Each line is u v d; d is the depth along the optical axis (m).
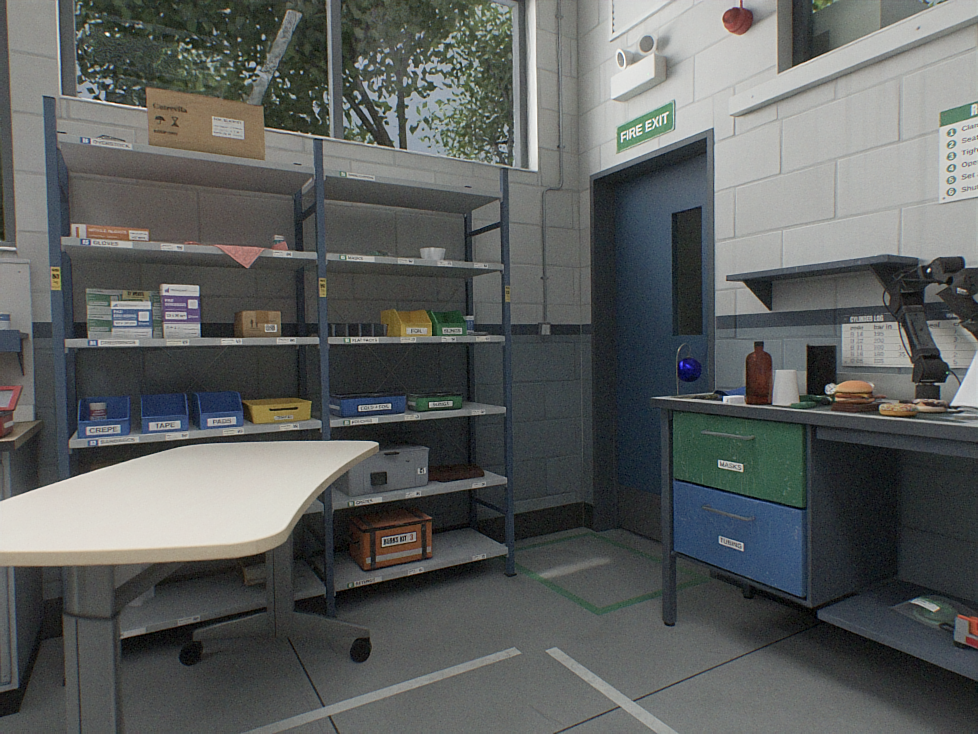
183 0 5.759
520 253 3.430
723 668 2.064
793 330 2.475
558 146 3.528
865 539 2.024
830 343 2.344
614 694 1.921
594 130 3.496
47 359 2.342
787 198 2.480
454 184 3.213
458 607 2.582
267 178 2.472
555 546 3.342
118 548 1.049
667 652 2.177
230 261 2.446
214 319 2.638
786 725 1.753
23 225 2.299
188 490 1.476
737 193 2.684
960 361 1.970
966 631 1.629
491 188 3.328
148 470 1.733
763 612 2.485
